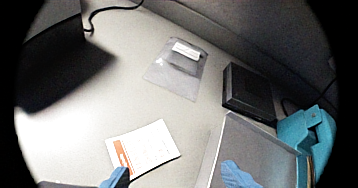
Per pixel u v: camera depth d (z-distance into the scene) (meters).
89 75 0.266
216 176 0.182
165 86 0.309
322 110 0.245
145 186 0.199
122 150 0.211
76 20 0.249
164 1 0.422
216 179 0.180
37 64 0.222
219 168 0.189
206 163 0.226
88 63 0.279
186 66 0.346
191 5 0.418
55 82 0.236
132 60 0.320
